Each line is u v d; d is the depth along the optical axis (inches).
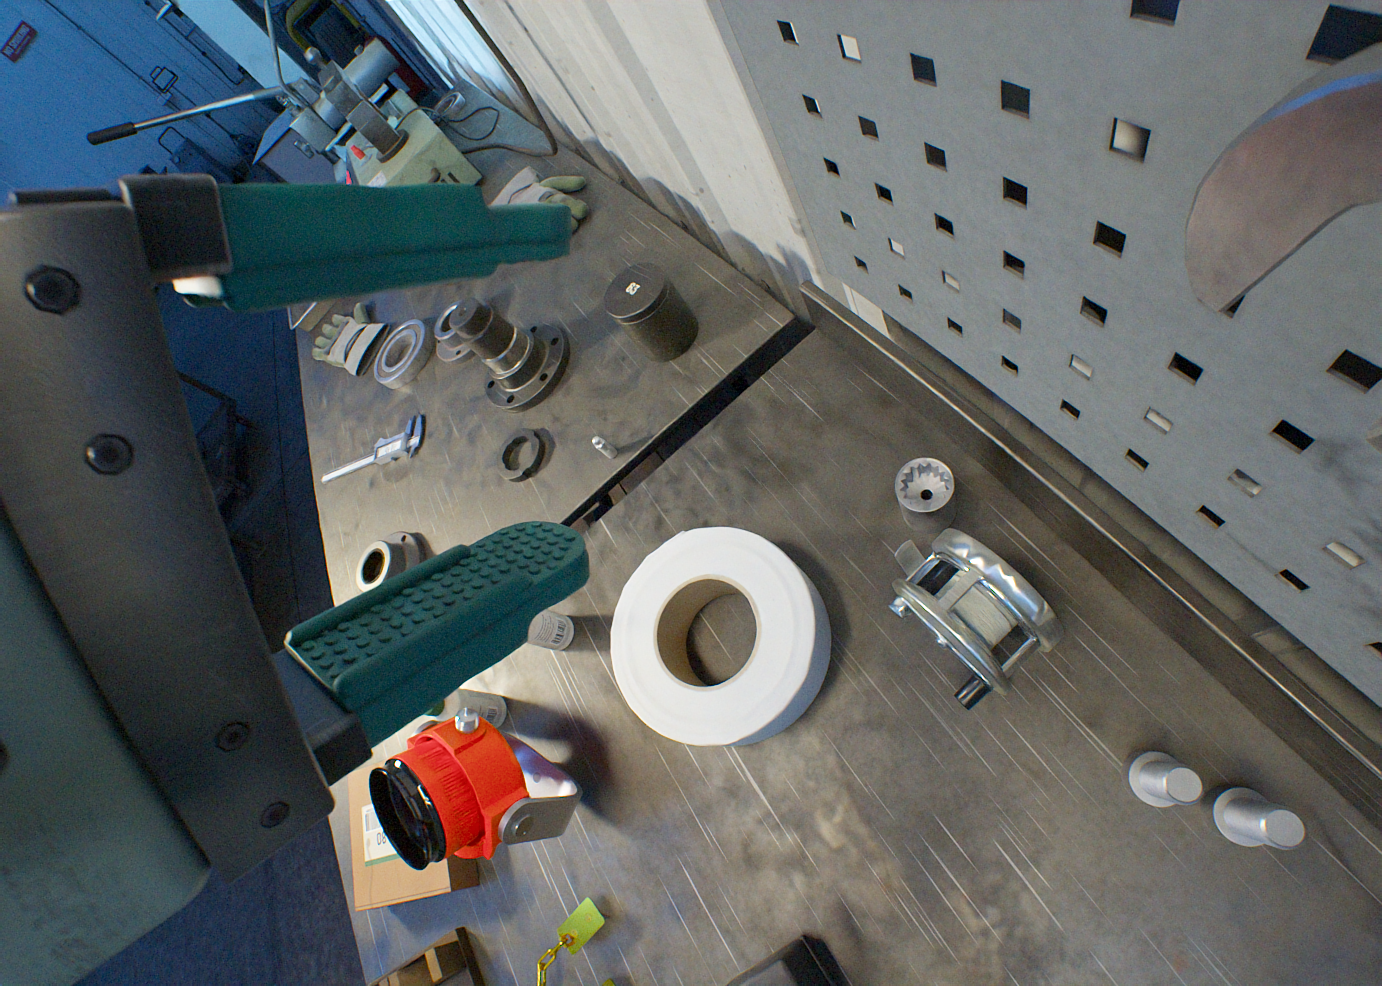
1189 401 7.04
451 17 43.17
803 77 9.33
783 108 10.73
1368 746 8.48
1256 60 3.73
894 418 18.15
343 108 36.53
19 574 1.98
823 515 18.02
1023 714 13.37
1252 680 10.18
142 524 2.32
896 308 13.56
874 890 13.27
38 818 2.10
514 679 20.88
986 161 7.27
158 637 2.46
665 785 16.85
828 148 10.55
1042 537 14.77
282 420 119.44
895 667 15.30
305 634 4.41
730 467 20.24
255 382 137.02
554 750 19.00
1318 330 4.77
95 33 204.33
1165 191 5.26
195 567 2.55
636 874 16.09
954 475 16.57
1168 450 8.14
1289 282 4.73
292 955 62.89
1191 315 6.07
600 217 32.62
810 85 9.35
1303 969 9.00
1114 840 11.42
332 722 3.81
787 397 20.28
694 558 17.07
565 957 15.92
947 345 12.62
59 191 2.06
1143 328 6.92
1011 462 14.06
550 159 38.54
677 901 15.27
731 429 20.83
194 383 117.40
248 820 3.00
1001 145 6.81
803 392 20.07
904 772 14.13
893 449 17.77
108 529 2.21
